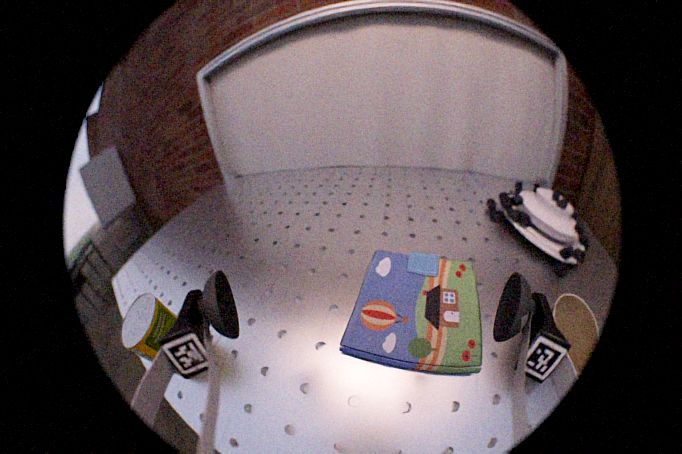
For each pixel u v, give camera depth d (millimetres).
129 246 1800
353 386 131
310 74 475
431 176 521
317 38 383
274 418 99
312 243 320
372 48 378
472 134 461
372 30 334
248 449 62
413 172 558
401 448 67
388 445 73
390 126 537
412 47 347
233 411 97
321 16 298
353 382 134
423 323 156
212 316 61
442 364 117
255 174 783
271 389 127
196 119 715
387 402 112
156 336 87
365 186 496
